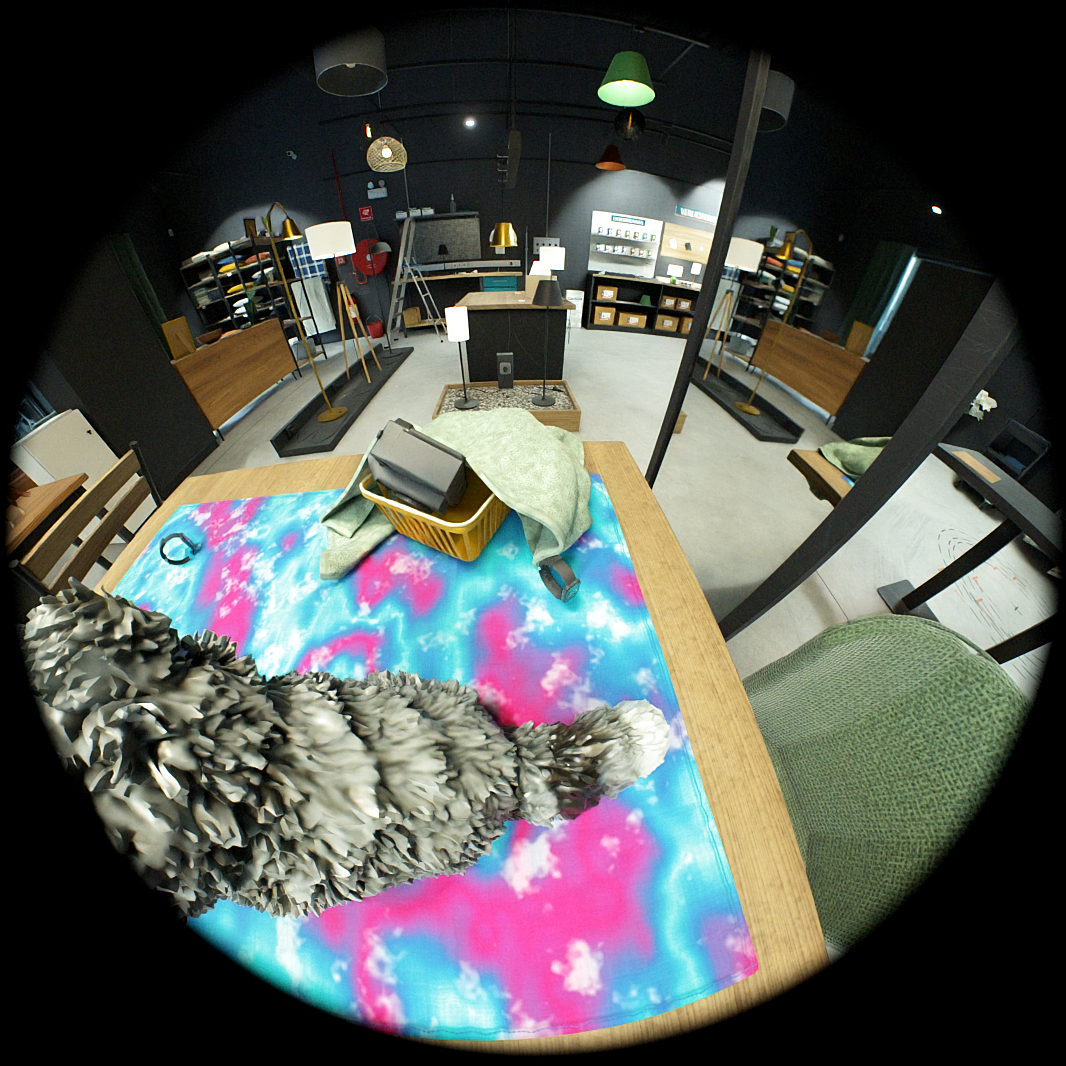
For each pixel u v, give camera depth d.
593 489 0.394
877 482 0.222
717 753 0.183
